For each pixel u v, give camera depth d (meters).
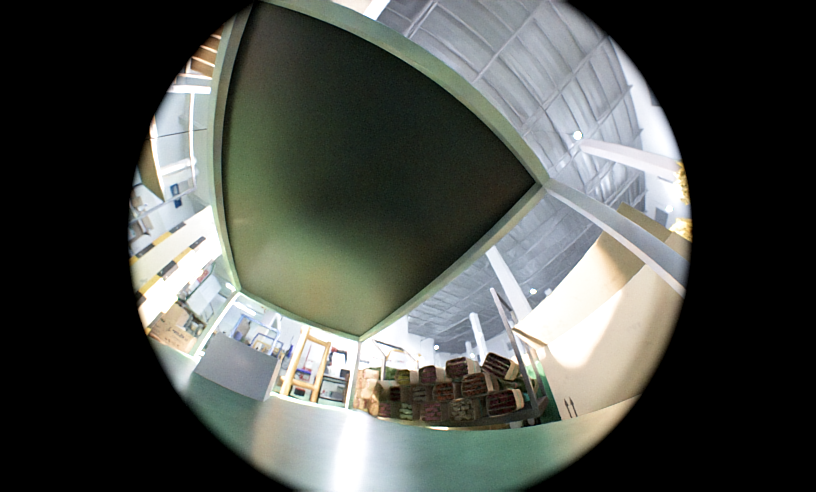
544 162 6.683
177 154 1.645
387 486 0.068
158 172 0.587
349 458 0.121
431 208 0.596
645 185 5.888
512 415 0.489
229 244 0.703
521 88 4.745
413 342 16.886
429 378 0.835
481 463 0.101
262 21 0.190
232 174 0.474
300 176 0.510
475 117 0.410
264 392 0.340
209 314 5.111
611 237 0.381
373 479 0.078
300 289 0.923
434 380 0.800
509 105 5.306
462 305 15.079
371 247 0.705
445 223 0.634
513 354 16.804
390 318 1.036
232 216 0.594
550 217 8.542
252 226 0.633
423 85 0.362
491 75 4.640
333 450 0.137
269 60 0.271
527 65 4.077
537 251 10.719
